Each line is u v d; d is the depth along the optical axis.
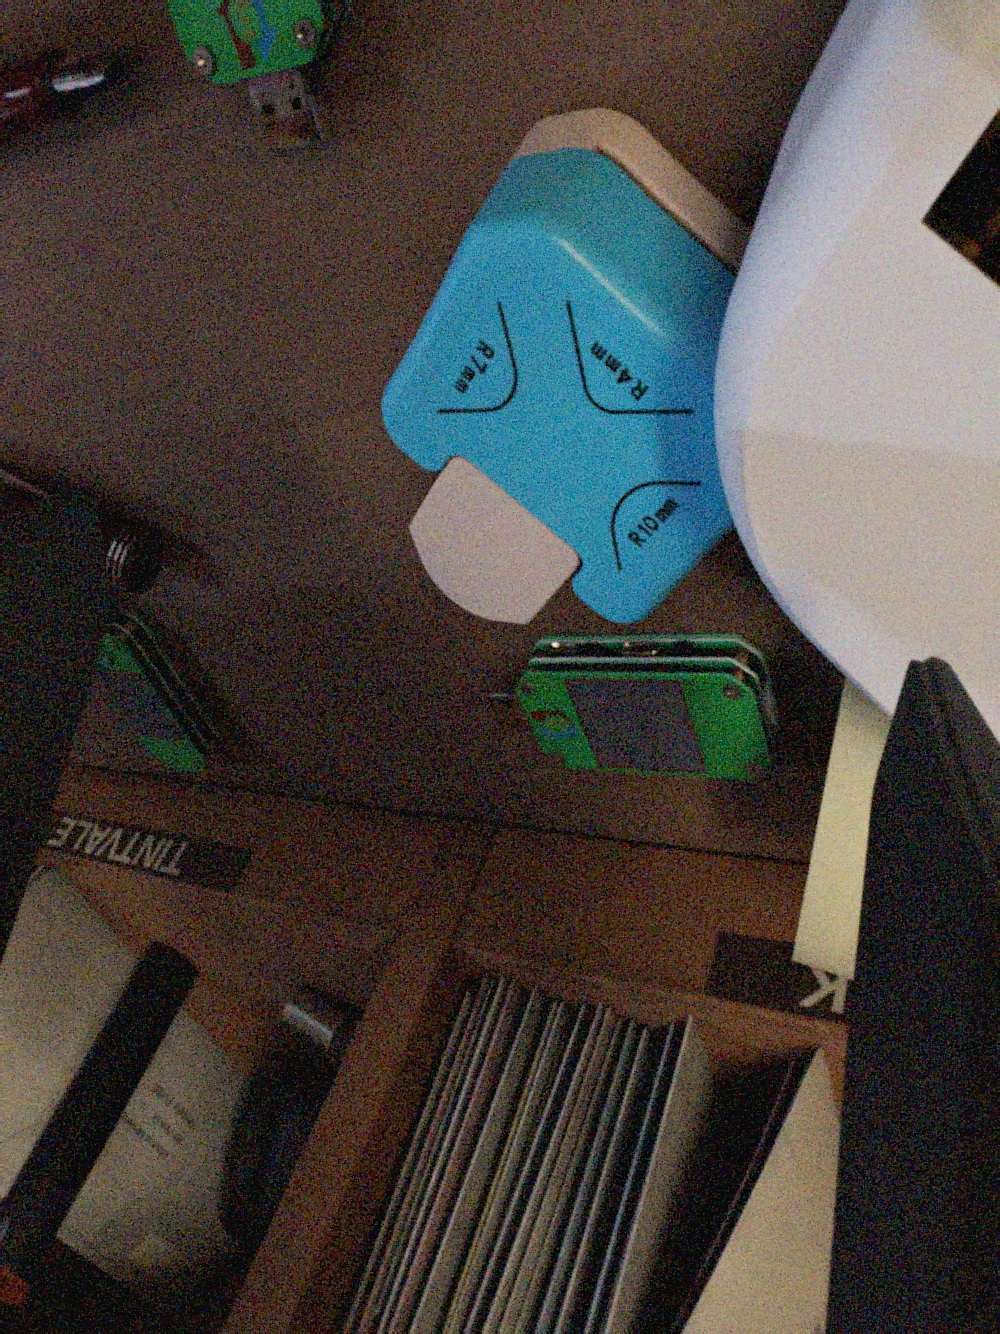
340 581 0.253
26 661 0.080
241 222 0.191
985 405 0.081
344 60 0.159
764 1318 0.226
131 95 0.181
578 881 0.270
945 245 0.074
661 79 0.141
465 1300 0.221
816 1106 0.224
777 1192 0.214
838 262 0.079
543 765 0.268
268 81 0.157
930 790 0.063
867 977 0.071
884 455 0.088
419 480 0.217
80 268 0.218
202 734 0.339
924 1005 0.059
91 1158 0.350
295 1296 0.222
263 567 0.263
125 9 0.170
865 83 0.073
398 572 0.241
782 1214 0.220
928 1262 0.053
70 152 0.197
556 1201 0.231
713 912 0.246
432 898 0.285
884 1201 0.061
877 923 0.071
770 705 0.210
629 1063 0.250
